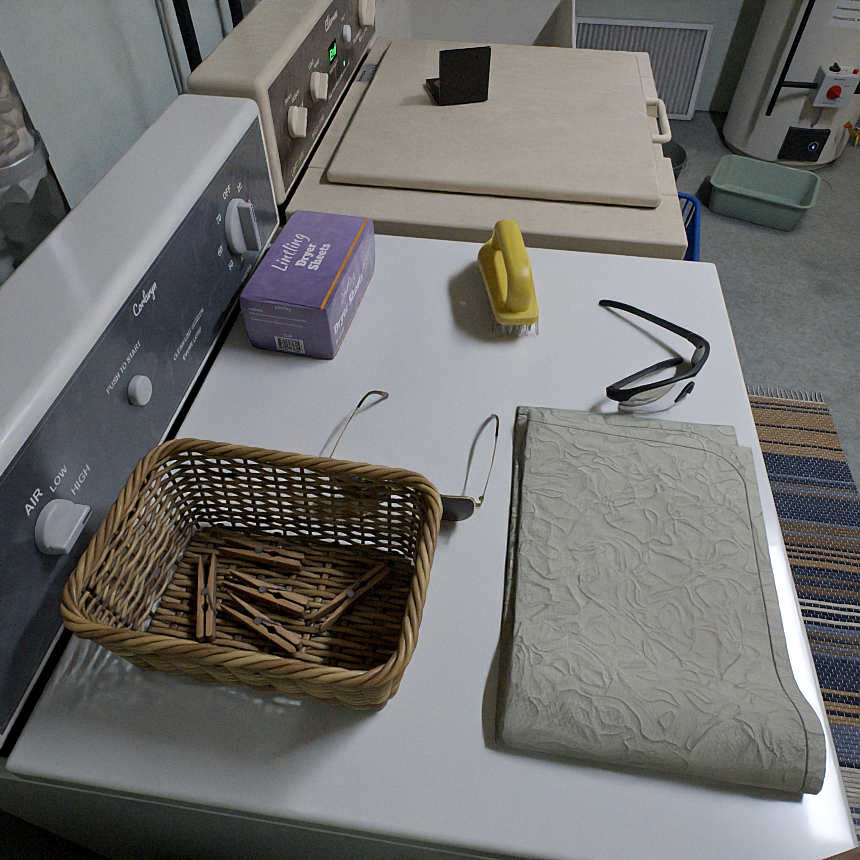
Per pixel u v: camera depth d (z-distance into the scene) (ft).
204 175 2.154
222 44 2.863
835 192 8.990
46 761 1.486
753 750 1.406
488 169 3.134
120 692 1.587
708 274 2.713
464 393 2.255
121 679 1.608
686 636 1.653
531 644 1.596
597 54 4.097
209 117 2.391
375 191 3.134
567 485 1.963
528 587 1.746
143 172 2.125
